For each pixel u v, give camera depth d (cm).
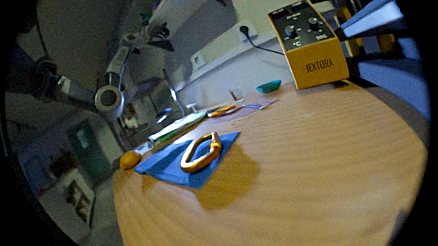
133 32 77.0
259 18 39.9
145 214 9.5
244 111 31.9
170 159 21.2
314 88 24.1
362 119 7.1
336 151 7.0
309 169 7.5
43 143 123.8
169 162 20.5
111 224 88.2
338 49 13.0
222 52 58.7
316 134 10.5
